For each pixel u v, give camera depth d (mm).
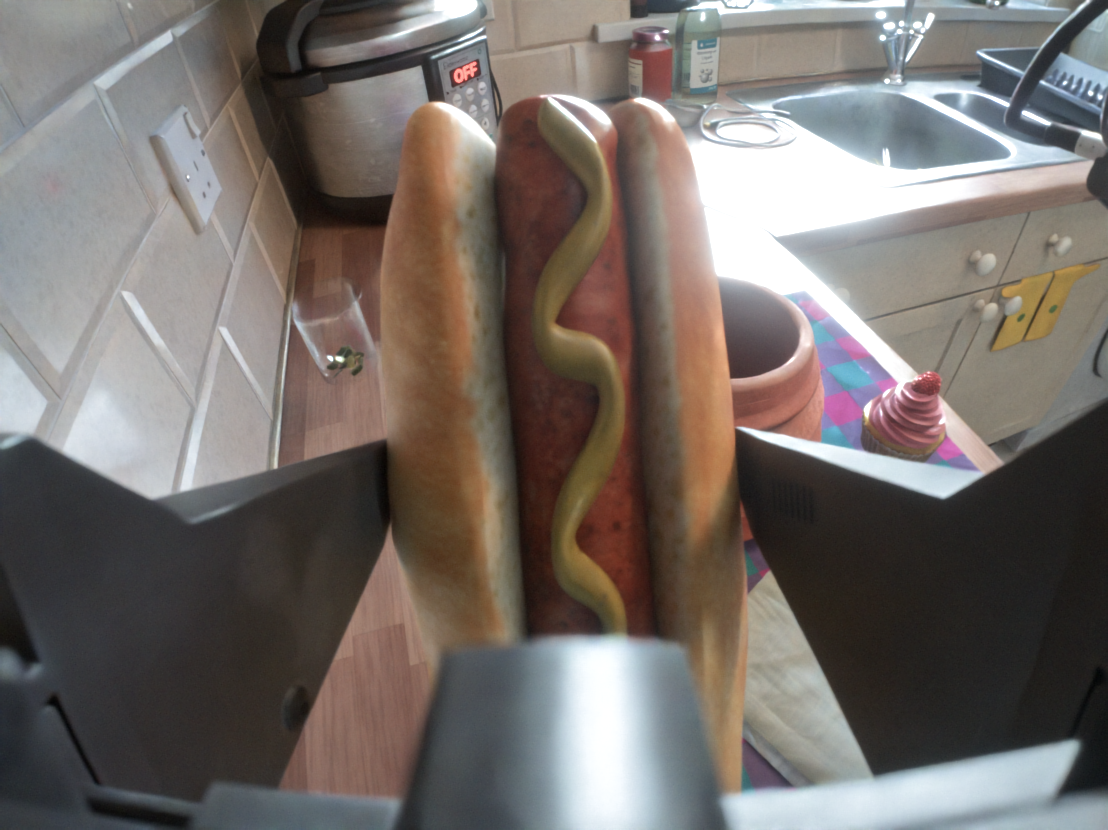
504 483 93
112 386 281
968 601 51
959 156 975
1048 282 940
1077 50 1165
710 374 95
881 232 724
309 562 79
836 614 75
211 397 405
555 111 86
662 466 93
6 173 217
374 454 100
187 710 54
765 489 95
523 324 92
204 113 507
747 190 778
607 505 90
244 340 501
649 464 95
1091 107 871
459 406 89
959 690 52
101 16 319
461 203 92
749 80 1127
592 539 89
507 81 1020
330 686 357
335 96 662
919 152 1066
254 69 733
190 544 57
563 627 90
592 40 1008
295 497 76
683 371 92
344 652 373
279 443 517
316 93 648
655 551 96
